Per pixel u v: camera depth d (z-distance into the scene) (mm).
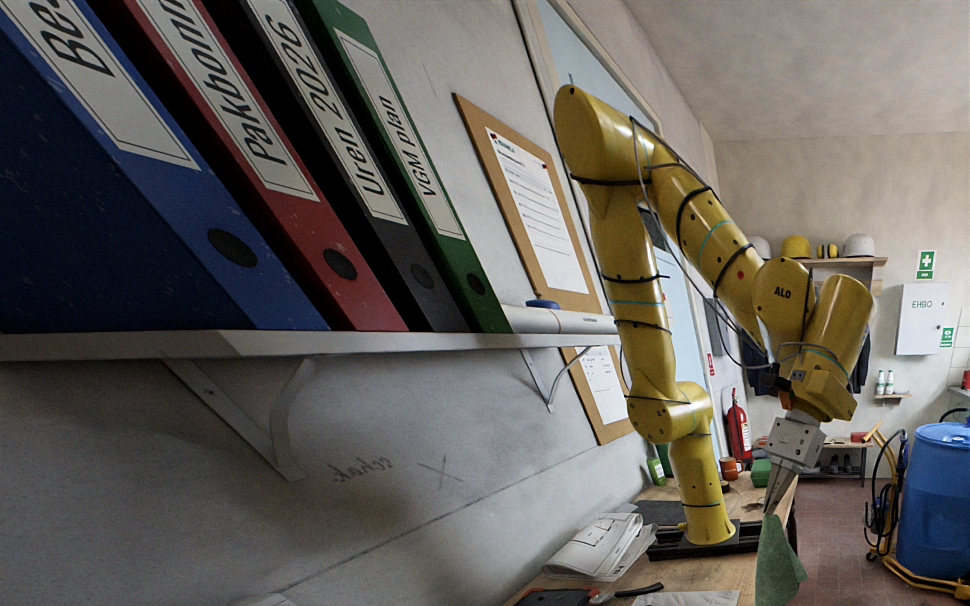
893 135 2275
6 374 348
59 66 250
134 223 292
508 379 886
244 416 487
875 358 3076
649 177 561
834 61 1666
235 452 482
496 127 836
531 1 940
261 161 339
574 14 1094
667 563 1009
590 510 1191
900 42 1565
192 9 302
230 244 322
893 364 3100
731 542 1015
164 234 296
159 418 428
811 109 2012
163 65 292
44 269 312
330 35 385
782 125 2158
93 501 390
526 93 928
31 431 360
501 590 873
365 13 610
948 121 2150
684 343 1975
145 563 420
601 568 967
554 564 941
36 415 362
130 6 276
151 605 424
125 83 274
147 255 305
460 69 765
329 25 384
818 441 559
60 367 373
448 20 740
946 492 1670
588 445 1177
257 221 352
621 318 643
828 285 504
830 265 2608
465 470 784
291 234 359
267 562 511
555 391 993
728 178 2424
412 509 686
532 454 959
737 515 1277
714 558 1028
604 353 1236
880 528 2046
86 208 287
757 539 1040
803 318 505
